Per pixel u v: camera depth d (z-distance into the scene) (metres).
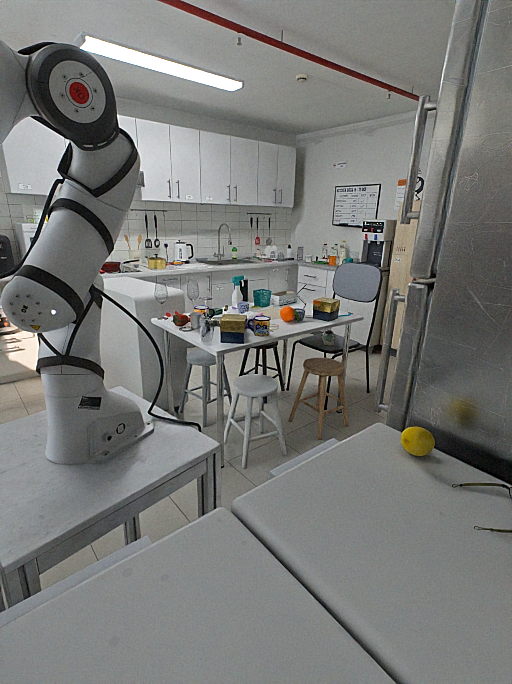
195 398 2.954
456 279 0.772
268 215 4.905
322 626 0.460
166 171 3.590
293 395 3.043
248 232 4.777
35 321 0.604
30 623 0.458
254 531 0.610
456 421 0.829
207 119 4.049
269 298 2.756
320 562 0.543
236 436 2.460
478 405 0.786
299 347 4.167
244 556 0.549
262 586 0.506
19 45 2.474
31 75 0.499
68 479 0.715
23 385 3.110
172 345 2.587
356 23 2.063
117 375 2.720
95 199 0.617
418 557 0.556
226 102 3.525
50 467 0.747
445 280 0.790
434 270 0.818
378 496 0.674
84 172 0.603
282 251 4.961
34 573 0.578
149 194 3.547
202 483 0.856
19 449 0.801
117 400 0.817
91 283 0.670
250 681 0.406
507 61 0.648
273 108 3.680
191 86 3.117
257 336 2.075
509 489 0.685
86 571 0.548
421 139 0.816
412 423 0.913
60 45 0.490
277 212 4.986
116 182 0.616
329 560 0.547
